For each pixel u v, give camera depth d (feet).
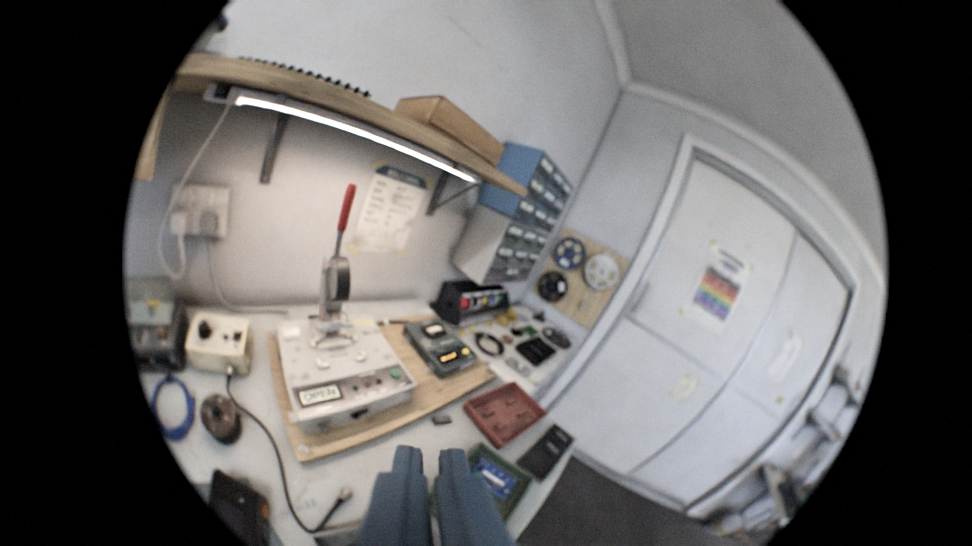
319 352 0.792
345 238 1.334
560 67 1.907
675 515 1.628
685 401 2.653
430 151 0.968
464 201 2.087
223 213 0.478
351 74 0.749
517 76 1.632
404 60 0.921
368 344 1.049
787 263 1.626
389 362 1.021
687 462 2.308
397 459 0.170
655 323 3.192
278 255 0.938
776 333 1.743
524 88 1.784
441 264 2.287
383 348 1.088
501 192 2.032
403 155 1.374
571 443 1.132
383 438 0.745
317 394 0.598
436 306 2.493
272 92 0.282
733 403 2.081
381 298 1.859
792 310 1.530
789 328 1.531
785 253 1.662
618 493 2.614
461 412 1.143
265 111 0.469
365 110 0.537
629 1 1.131
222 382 0.307
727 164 2.299
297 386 0.559
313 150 0.859
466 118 0.976
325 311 0.841
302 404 0.509
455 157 0.954
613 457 3.222
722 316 2.470
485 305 2.814
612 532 1.600
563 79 2.069
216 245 0.498
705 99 2.120
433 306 2.495
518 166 1.938
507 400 1.387
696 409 2.482
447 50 1.059
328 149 0.935
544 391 4.188
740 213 2.281
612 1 1.277
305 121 0.716
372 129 0.689
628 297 3.388
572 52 1.858
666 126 2.915
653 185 3.179
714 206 2.593
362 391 0.766
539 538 1.565
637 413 3.149
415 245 1.900
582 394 3.813
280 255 0.951
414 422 0.925
